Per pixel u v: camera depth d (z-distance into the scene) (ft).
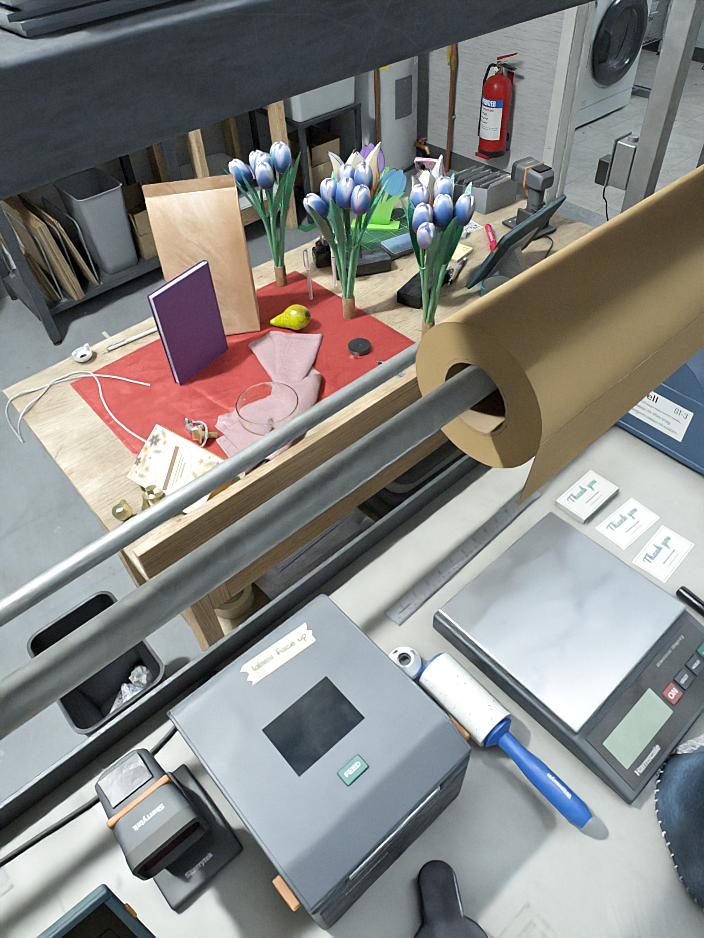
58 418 4.280
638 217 1.758
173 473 3.626
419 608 2.823
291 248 10.810
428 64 11.688
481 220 5.801
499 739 2.324
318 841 1.750
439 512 3.174
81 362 4.681
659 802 2.212
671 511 3.103
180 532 3.241
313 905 1.699
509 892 2.086
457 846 2.188
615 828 2.196
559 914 2.035
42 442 4.132
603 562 2.740
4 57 0.348
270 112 9.923
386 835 1.813
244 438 4.024
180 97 0.420
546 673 2.423
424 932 1.950
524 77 10.388
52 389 4.490
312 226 11.291
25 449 7.870
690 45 4.086
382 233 5.702
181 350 4.292
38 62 0.354
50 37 0.372
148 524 2.106
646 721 2.348
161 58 0.398
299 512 1.265
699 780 2.094
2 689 1.025
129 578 6.522
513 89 10.661
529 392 1.421
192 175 10.623
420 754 1.905
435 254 3.915
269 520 1.238
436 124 12.313
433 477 5.915
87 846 2.239
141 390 4.425
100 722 4.268
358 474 1.330
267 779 1.862
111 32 0.373
